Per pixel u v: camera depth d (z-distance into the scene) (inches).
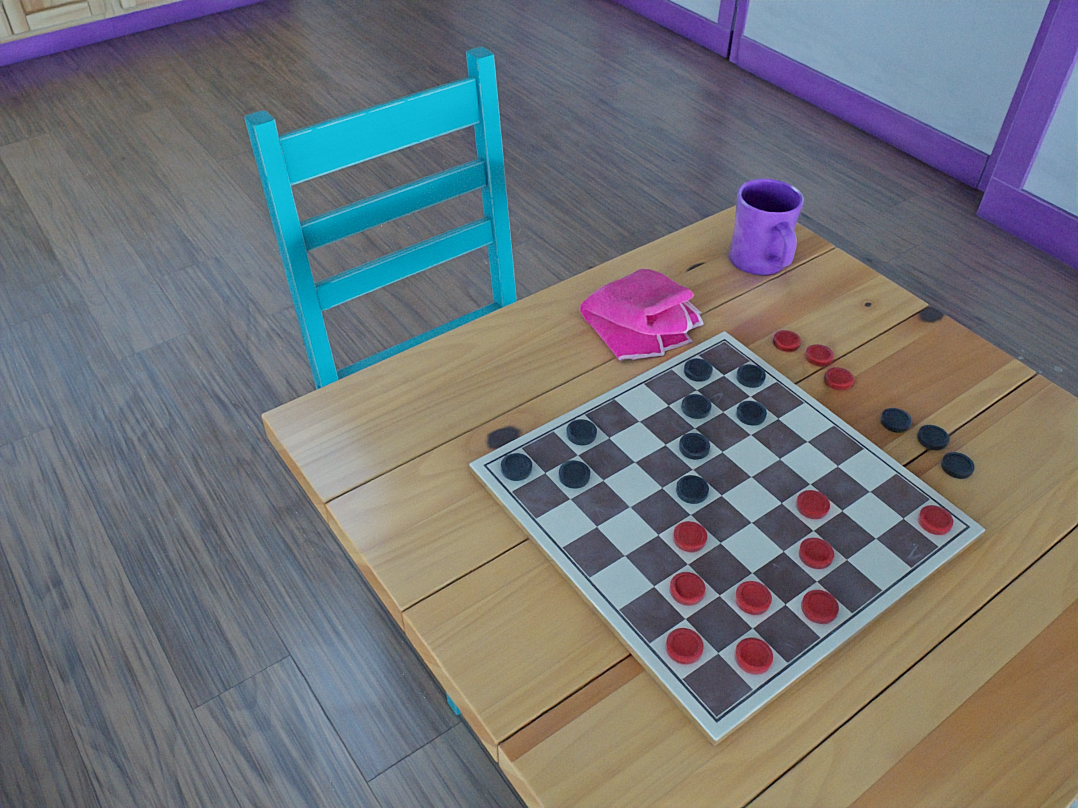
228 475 75.15
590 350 42.45
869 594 32.56
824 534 34.45
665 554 33.73
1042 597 33.06
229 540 70.48
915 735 29.30
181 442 77.70
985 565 34.06
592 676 30.73
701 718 29.19
